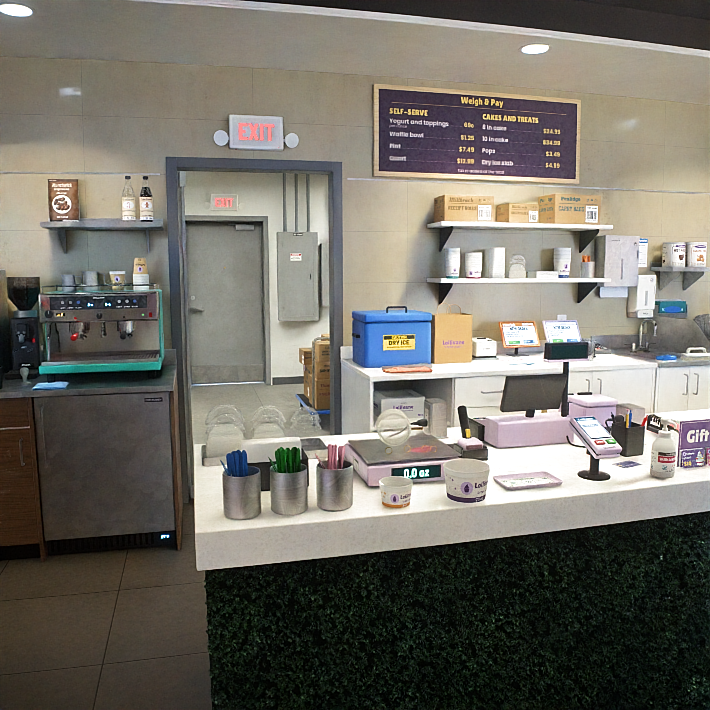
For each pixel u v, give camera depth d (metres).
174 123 3.830
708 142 4.730
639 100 4.549
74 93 3.677
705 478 1.866
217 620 1.622
